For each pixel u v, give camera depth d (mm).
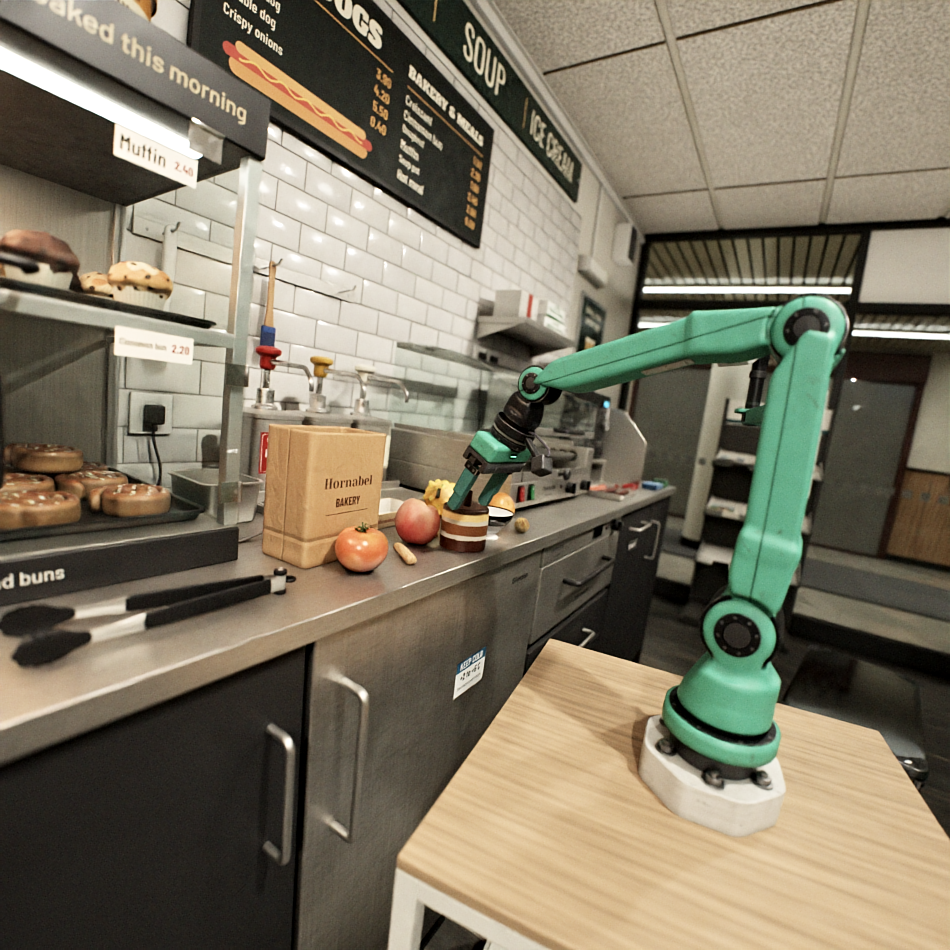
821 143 2145
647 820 531
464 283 1807
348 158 1250
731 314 534
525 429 728
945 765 1897
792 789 603
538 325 1885
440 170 1554
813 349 486
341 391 1409
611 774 601
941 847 526
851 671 1911
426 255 1611
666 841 505
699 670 565
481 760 601
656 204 3019
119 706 371
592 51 1806
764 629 523
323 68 1135
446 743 880
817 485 2991
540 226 2212
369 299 1432
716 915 425
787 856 498
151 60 473
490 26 1652
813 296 492
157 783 423
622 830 514
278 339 1207
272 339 1139
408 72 1360
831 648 2999
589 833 506
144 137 483
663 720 601
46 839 351
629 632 2143
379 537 687
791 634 3153
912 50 1560
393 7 1290
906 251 2731
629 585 1953
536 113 1994
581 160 2470
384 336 1516
